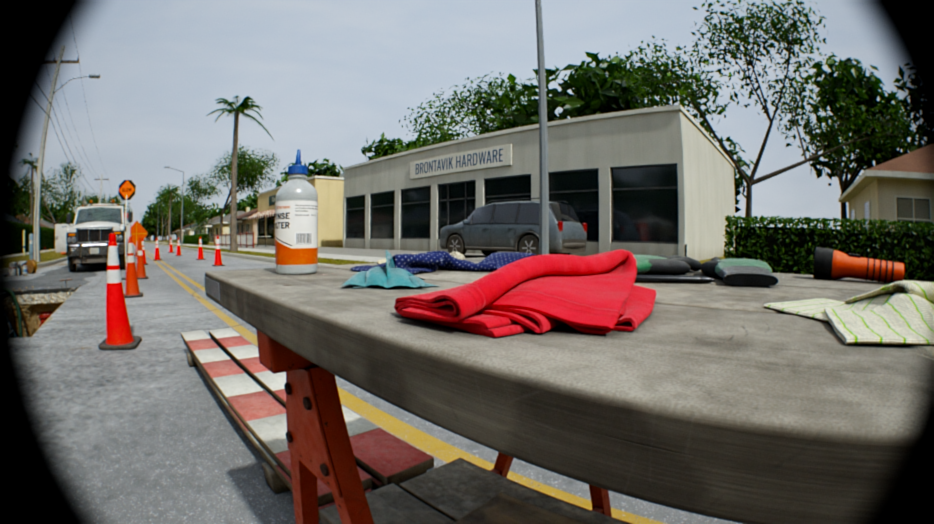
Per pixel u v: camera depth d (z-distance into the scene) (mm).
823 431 92
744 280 451
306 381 448
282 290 419
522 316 254
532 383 171
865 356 144
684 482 124
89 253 7918
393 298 384
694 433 123
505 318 251
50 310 4910
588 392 154
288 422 508
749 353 181
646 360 185
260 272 623
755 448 107
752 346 193
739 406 120
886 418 82
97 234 8215
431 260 651
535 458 170
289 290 421
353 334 264
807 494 91
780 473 100
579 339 231
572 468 157
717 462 116
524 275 278
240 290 450
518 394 175
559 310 250
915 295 182
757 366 159
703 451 120
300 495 532
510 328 244
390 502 778
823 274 496
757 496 104
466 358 199
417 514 741
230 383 1732
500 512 714
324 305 335
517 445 176
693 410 126
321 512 710
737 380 146
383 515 728
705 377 154
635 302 317
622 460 142
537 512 709
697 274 619
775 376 143
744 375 150
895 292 217
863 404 97
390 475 1123
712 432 119
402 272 468
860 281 457
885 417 83
